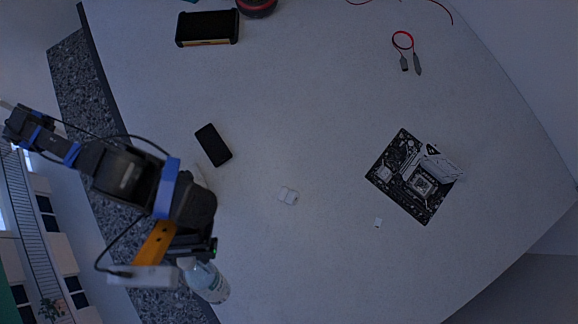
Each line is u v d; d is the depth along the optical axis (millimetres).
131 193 377
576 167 888
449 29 1058
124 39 1056
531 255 1370
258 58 1026
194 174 921
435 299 838
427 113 977
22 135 503
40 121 542
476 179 923
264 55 1029
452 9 1082
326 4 1081
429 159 898
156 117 979
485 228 885
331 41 1041
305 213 904
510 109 981
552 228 1178
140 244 1761
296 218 901
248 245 883
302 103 986
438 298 838
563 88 813
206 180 929
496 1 888
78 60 2074
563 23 709
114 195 378
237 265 869
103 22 1079
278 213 904
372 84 1001
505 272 1406
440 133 960
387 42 1041
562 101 838
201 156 947
